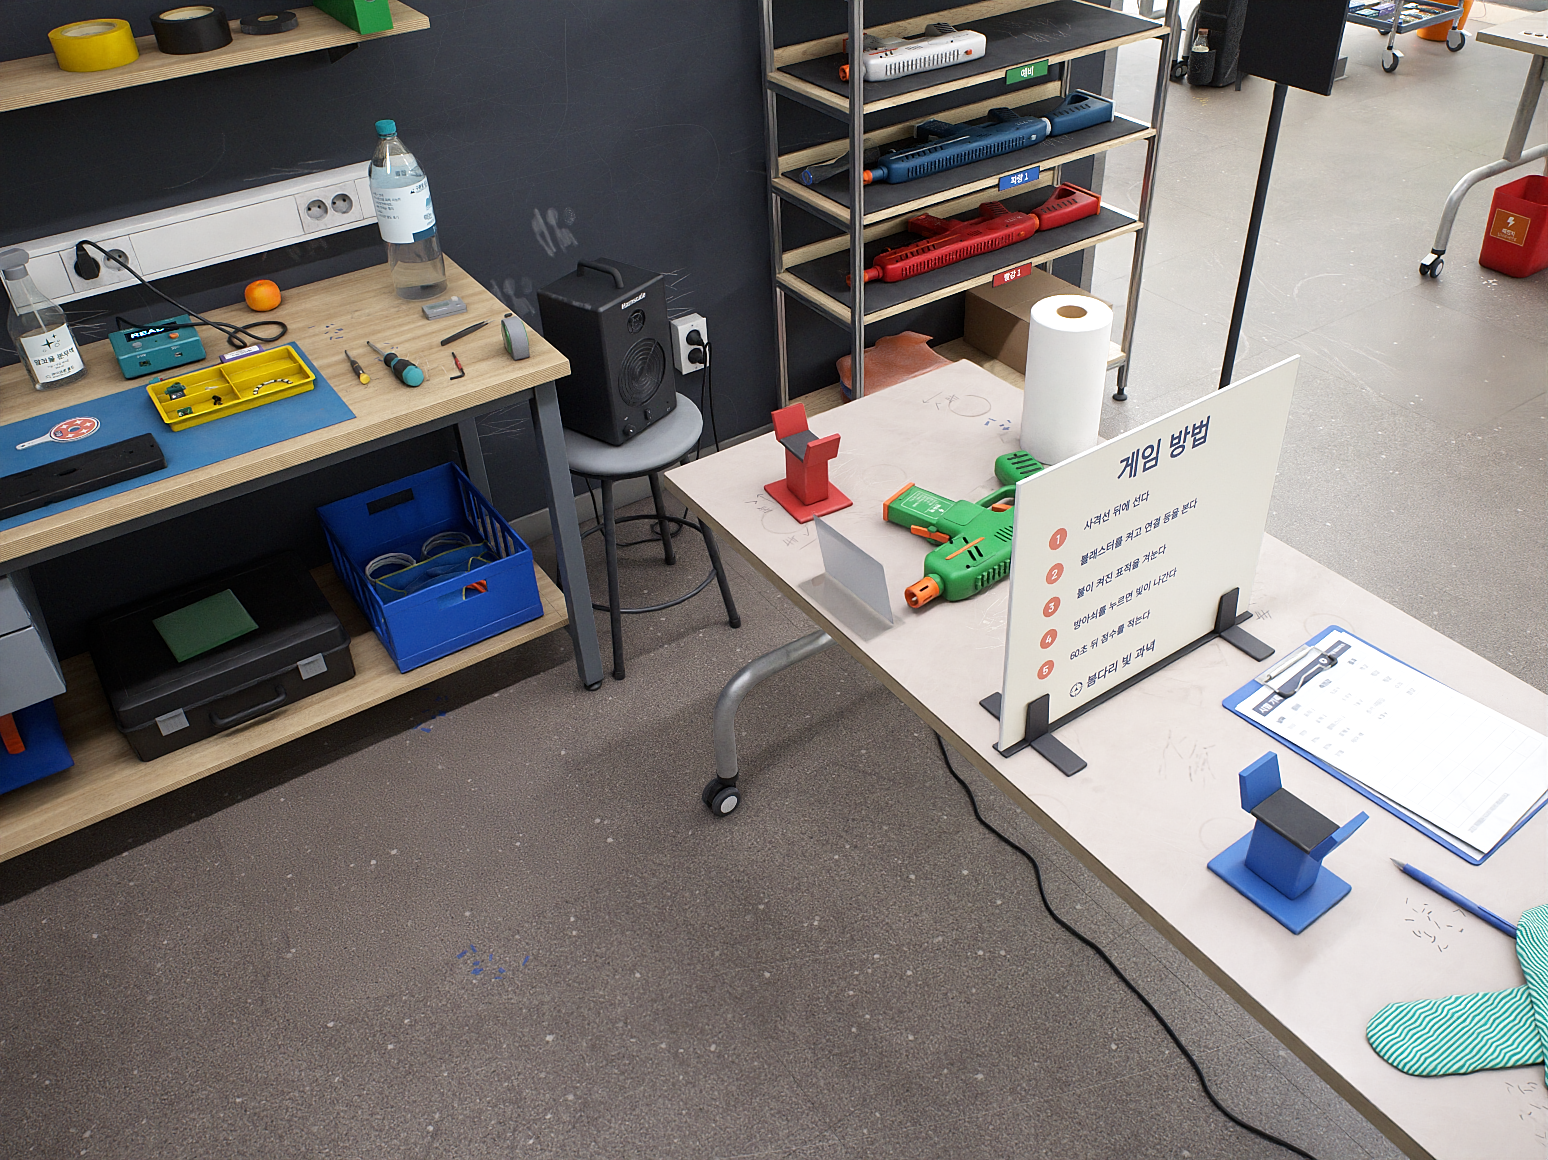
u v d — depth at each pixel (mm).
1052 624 1404
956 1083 1930
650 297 2370
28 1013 2094
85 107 2137
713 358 3125
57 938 2211
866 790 2405
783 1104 1915
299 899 2257
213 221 2285
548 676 2696
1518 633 2678
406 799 2435
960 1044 1981
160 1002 2101
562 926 2188
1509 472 3146
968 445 1996
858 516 1857
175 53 2029
